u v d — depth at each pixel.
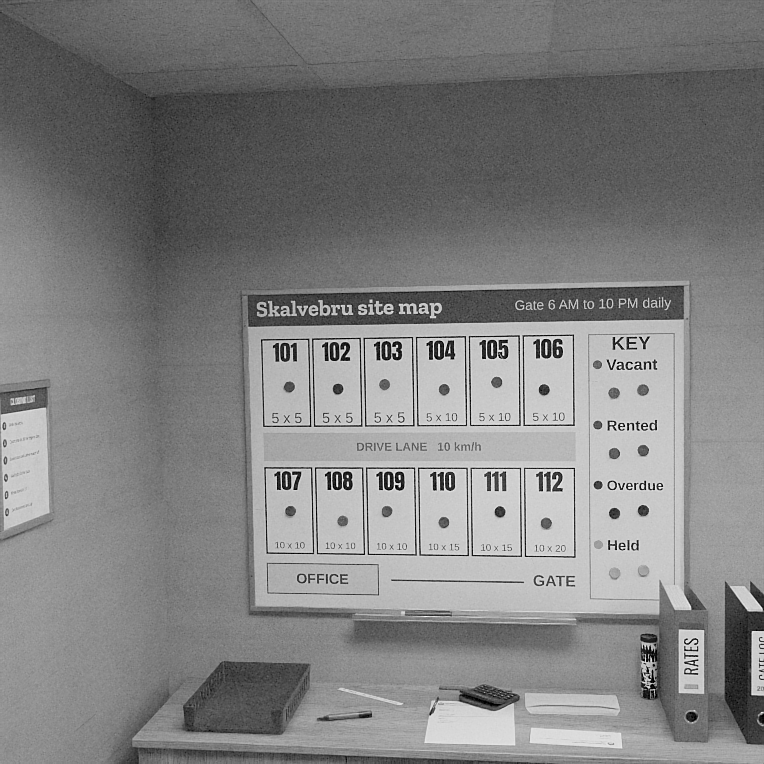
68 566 2.390
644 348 2.794
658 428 2.802
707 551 2.819
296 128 2.895
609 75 2.774
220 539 2.999
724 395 2.787
